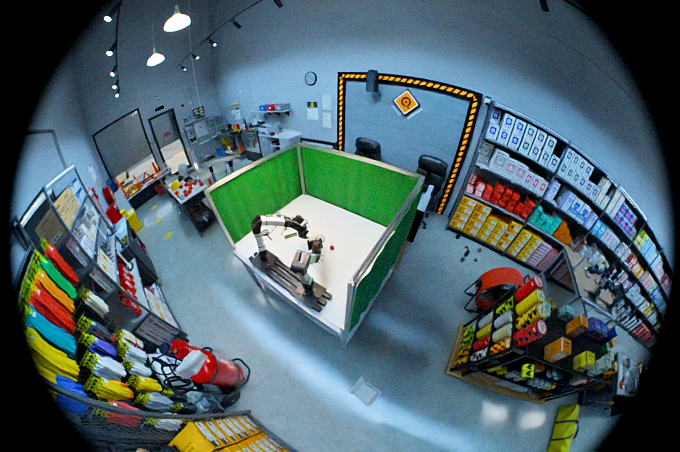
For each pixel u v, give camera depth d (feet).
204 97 14.458
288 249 5.702
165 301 6.048
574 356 1.925
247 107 14.617
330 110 11.032
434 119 8.099
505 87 4.978
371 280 3.229
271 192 6.408
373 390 4.838
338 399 4.642
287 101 12.153
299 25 7.431
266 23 7.871
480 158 7.313
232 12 7.499
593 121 2.454
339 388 4.908
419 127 8.834
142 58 5.912
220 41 10.246
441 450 3.007
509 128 5.241
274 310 6.815
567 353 1.744
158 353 3.851
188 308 6.400
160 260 8.064
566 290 6.495
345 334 4.261
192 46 9.462
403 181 5.099
